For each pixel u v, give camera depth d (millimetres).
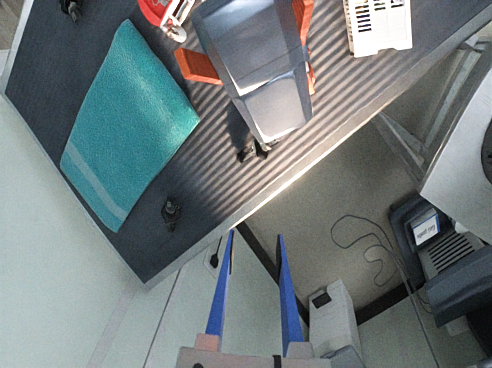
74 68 454
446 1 311
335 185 1359
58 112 501
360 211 1394
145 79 410
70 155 512
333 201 1398
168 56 423
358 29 327
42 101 496
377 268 1530
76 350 539
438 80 1038
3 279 466
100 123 469
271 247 1587
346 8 339
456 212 569
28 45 446
